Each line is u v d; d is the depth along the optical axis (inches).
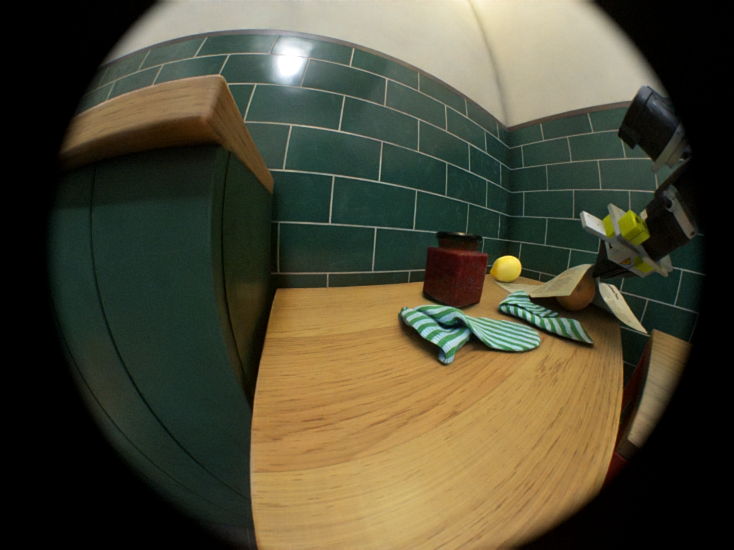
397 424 2.68
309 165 9.61
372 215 11.59
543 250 14.71
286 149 8.91
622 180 6.28
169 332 2.12
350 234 11.20
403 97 11.18
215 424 2.50
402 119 11.43
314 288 10.45
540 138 13.44
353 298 9.54
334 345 5.35
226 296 3.03
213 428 2.46
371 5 8.35
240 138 3.00
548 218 14.09
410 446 2.15
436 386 3.75
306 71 8.23
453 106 13.16
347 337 5.90
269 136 8.36
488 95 15.52
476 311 8.36
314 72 8.44
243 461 2.80
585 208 10.24
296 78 8.11
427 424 2.64
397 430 2.53
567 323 4.73
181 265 2.22
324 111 9.32
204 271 2.44
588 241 10.15
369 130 10.65
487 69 15.30
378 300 9.53
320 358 4.63
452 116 13.22
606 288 7.59
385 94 10.61
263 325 6.43
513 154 17.10
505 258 13.56
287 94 8.18
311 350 4.93
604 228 4.02
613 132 5.80
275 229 9.40
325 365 4.36
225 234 3.02
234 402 2.77
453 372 4.23
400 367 4.53
